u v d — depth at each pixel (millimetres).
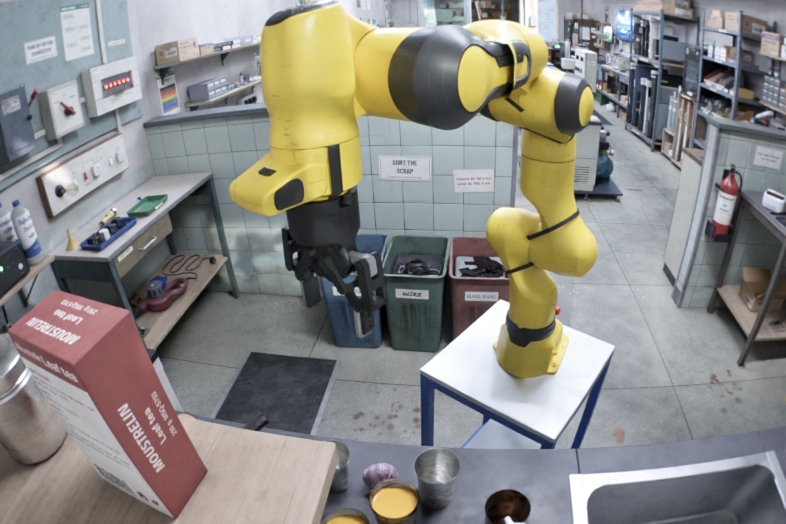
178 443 239
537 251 901
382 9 9234
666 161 4835
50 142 1593
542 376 1055
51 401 207
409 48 368
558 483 696
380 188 2334
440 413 1917
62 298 212
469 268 2220
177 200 2065
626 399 1859
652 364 2028
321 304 2680
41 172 1579
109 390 187
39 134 1506
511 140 2103
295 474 269
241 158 2357
